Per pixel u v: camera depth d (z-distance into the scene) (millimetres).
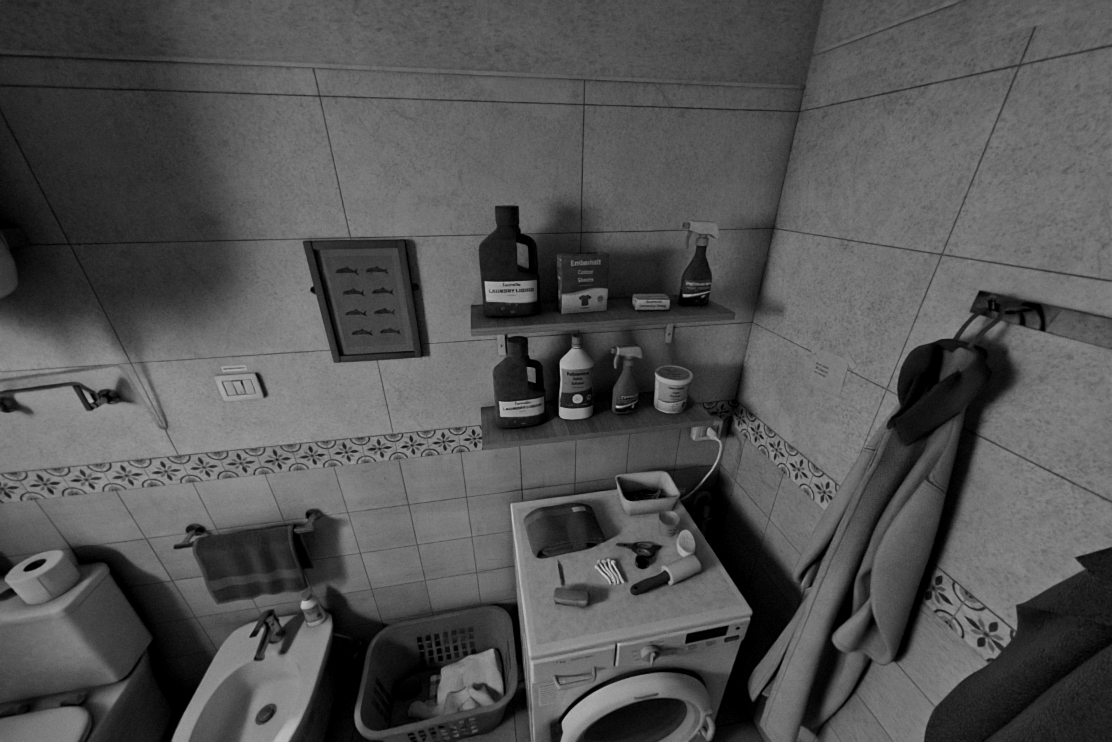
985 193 715
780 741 1129
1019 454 700
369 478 1349
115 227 928
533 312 1055
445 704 1555
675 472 1602
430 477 1393
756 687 1227
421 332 1167
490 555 1611
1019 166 668
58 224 906
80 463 1147
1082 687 551
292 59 859
